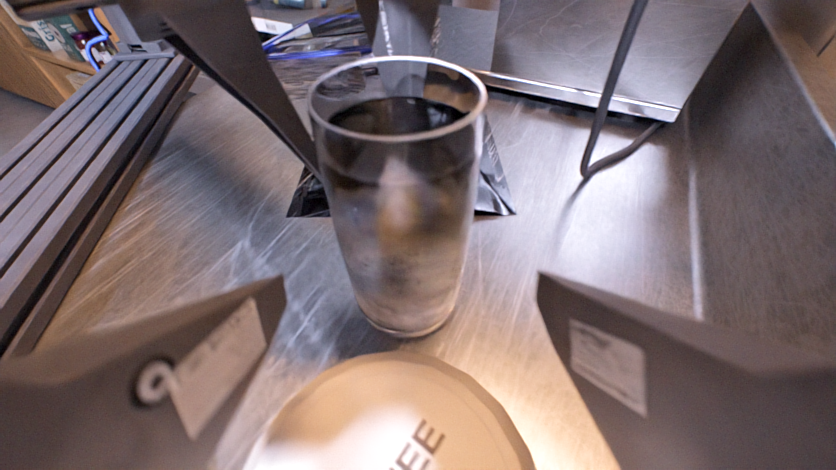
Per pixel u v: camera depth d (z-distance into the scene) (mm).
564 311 82
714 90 338
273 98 121
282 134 133
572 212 273
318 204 273
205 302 71
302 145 136
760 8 312
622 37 188
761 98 244
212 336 66
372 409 120
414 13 138
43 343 200
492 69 381
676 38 292
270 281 88
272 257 244
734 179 239
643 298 219
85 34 1395
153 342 53
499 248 248
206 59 101
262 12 1166
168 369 56
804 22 291
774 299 163
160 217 272
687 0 273
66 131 304
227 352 70
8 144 1898
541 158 324
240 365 75
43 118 2093
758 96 249
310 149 139
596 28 313
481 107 107
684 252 244
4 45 1686
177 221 269
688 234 256
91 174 261
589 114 380
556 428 169
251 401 178
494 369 189
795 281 155
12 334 191
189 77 429
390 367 130
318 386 126
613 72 202
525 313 212
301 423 117
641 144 339
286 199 286
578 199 284
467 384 128
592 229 260
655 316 61
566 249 247
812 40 270
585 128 360
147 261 242
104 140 297
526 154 328
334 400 122
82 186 251
